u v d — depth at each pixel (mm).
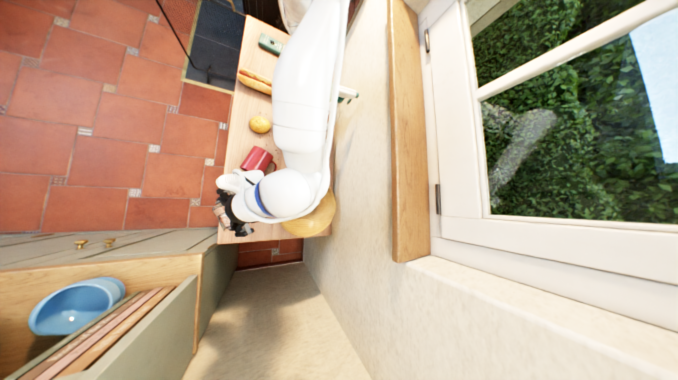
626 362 117
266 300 760
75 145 783
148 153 935
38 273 323
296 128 167
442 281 269
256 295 797
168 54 1016
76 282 351
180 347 378
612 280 170
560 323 157
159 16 1003
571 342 143
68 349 231
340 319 615
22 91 702
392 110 378
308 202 212
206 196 1070
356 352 494
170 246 567
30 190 697
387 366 366
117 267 388
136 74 929
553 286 211
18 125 691
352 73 670
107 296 368
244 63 593
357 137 590
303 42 138
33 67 724
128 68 911
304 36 137
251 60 607
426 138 425
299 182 196
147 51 961
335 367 447
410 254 350
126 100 899
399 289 355
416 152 394
